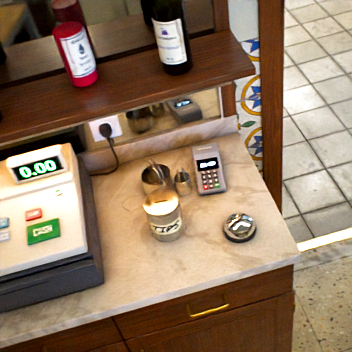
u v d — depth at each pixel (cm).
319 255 215.7
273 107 145.9
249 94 141.8
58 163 117.5
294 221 231.4
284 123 282.9
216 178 131.5
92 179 143.9
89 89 113.3
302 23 359.4
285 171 255.5
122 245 124.2
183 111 139.5
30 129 106.5
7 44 113.7
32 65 118.8
